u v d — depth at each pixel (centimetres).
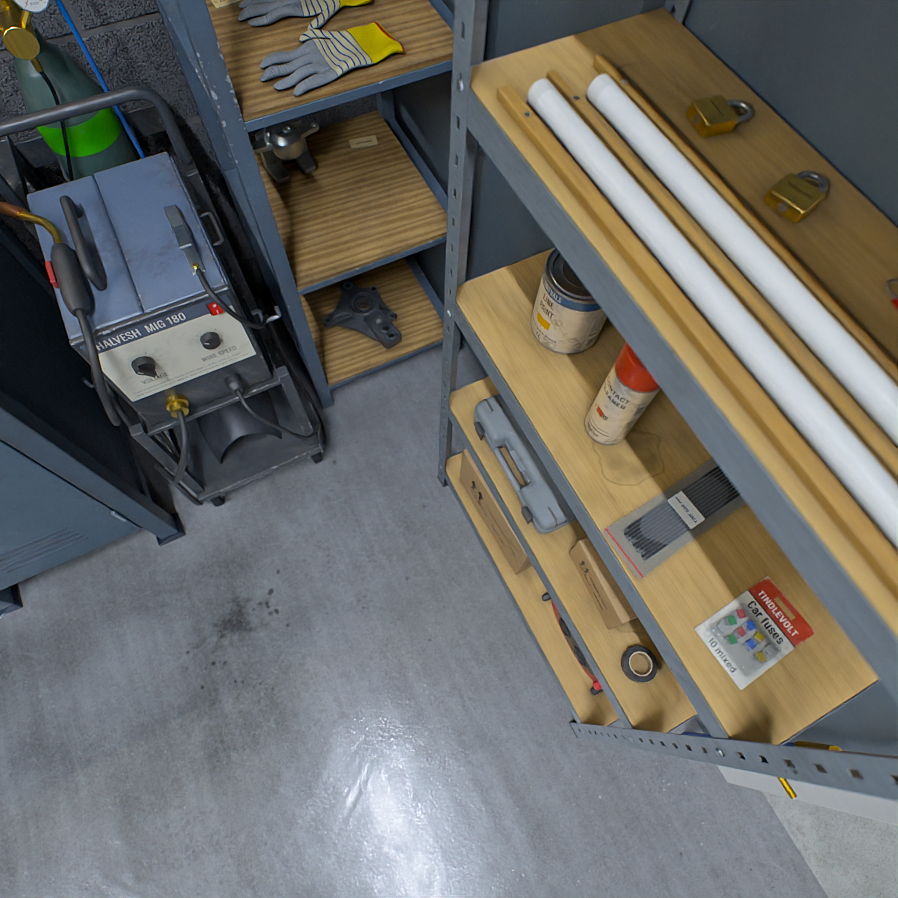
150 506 149.6
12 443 104.4
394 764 143.2
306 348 152.4
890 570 40.5
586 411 87.2
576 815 139.8
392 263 191.8
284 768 142.2
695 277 49.3
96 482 126.1
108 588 158.7
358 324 179.8
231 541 164.8
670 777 143.5
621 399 73.4
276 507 169.2
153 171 111.3
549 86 58.4
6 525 124.1
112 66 123.8
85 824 136.7
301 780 141.3
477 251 152.0
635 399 72.3
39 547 137.3
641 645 108.1
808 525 43.0
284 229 139.3
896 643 40.0
